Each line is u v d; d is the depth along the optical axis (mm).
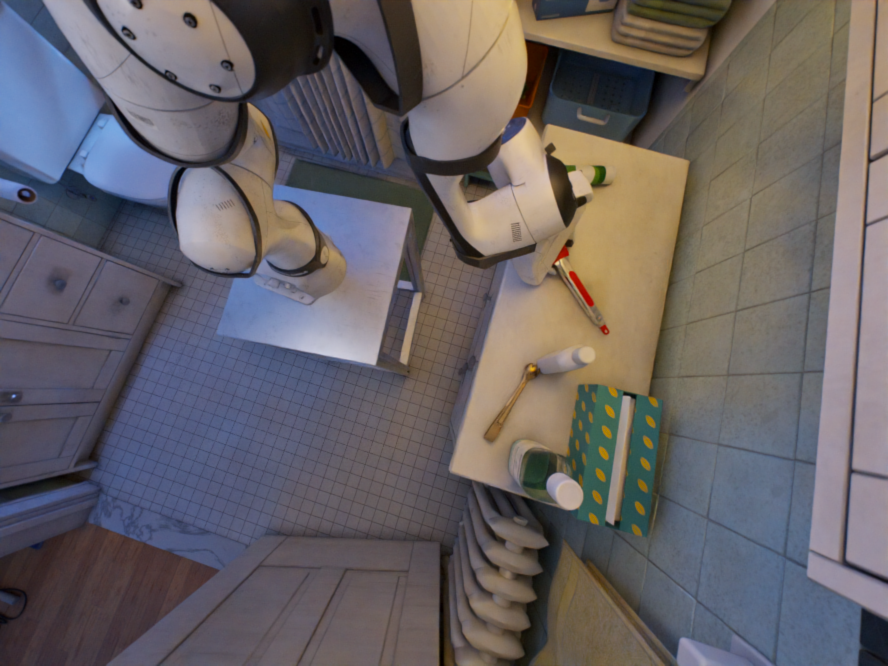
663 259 711
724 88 749
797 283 446
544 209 424
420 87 234
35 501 1200
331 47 202
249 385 1486
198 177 407
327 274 729
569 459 616
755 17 720
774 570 373
